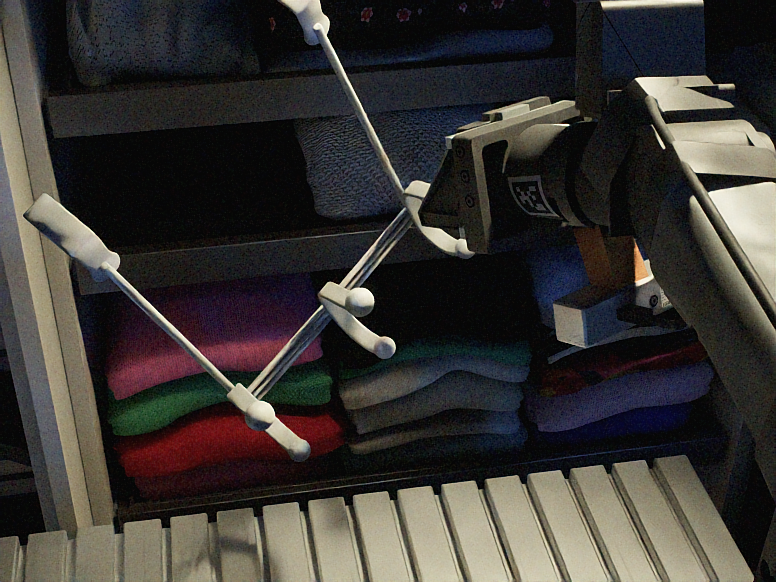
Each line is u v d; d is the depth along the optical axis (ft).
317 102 3.509
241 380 4.189
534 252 4.302
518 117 2.408
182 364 4.039
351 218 3.881
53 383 3.485
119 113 3.412
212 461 4.272
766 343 1.520
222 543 3.279
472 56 3.670
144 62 3.469
